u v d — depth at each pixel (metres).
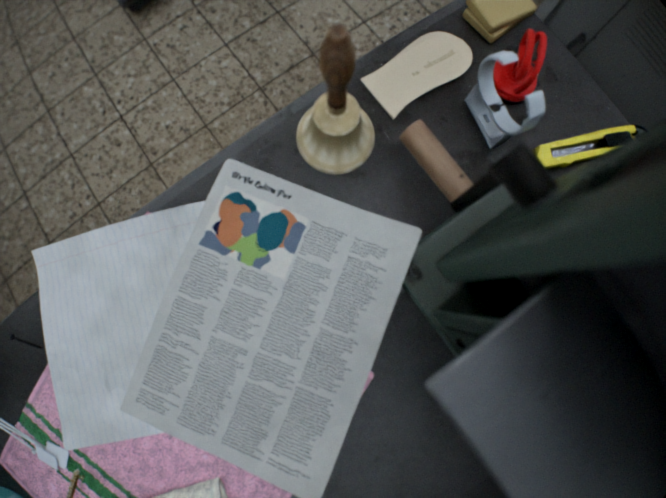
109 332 0.342
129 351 0.340
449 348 0.339
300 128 0.363
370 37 1.345
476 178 0.366
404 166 0.367
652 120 0.984
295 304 0.346
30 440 0.324
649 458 0.167
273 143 0.371
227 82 1.323
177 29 1.355
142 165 1.284
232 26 1.354
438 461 0.331
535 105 0.284
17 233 1.255
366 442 0.334
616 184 0.136
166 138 1.297
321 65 0.240
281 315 0.343
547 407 0.172
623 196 0.117
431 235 0.339
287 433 0.330
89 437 0.329
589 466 0.168
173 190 0.365
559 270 0.167
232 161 0.366
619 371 0.174
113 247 0.352
